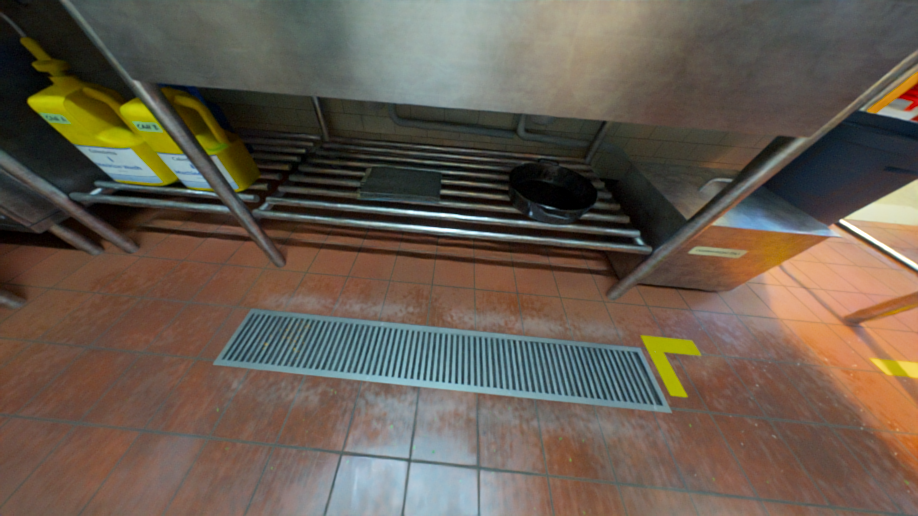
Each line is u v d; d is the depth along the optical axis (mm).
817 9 275
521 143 1071
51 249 818
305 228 954
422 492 465
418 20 310
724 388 624
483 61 336
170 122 457
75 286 728
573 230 692
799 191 745
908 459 541
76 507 430
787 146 402
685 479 498
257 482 463
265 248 736
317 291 760
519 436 533
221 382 575
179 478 461
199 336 646
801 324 769
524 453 513
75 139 610
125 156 637
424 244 928
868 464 531
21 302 676
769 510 473
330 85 375
